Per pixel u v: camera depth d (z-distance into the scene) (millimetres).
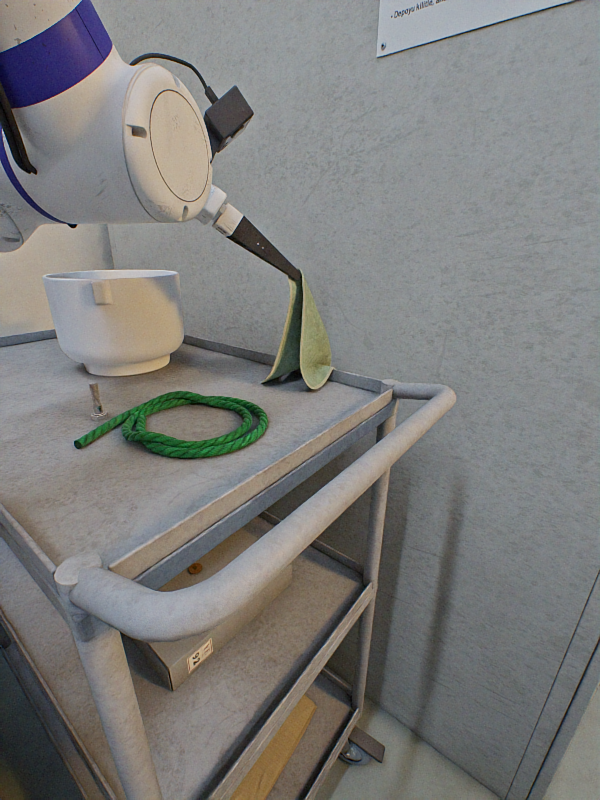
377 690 924
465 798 779
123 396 533
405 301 598
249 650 555
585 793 785
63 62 223
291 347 563
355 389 566
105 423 430
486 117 466
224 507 297
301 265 699
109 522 294
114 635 242
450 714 798
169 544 261
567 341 483
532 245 476
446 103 487
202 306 906
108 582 205
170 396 493
